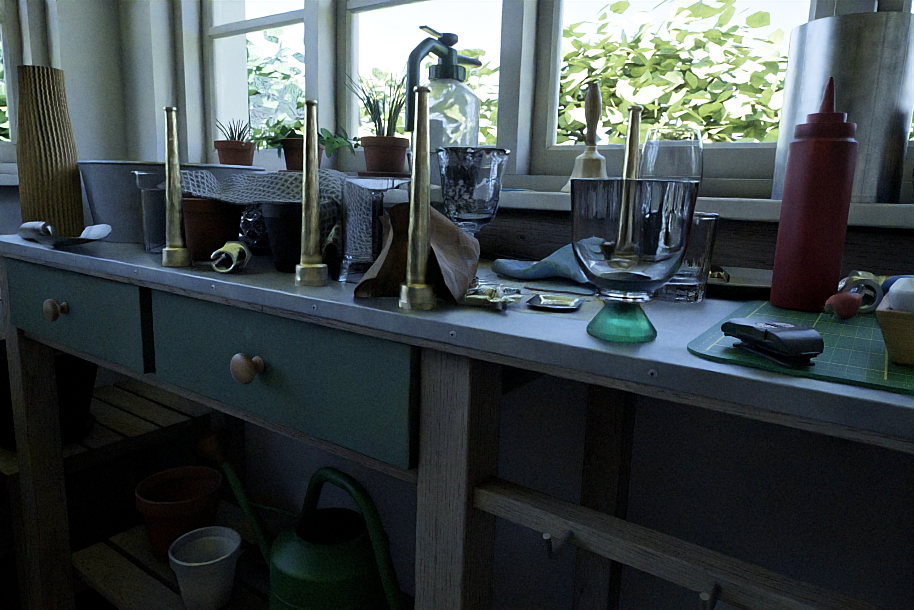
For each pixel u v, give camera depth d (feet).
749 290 2.112
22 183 3.382
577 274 2.207
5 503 5.039
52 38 4.989
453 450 1.747
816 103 2.250
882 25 2.118
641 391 1.340
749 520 2.815
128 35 5.232
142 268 2.455
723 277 2.283
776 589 1.344
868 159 2.194
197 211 2.570
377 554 2.877
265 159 4.985
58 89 3.385
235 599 3.626
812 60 2.253
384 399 1.841
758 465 2.763
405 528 4.082
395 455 1.844
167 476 4.195
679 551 1.476
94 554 4.014
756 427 2.747
